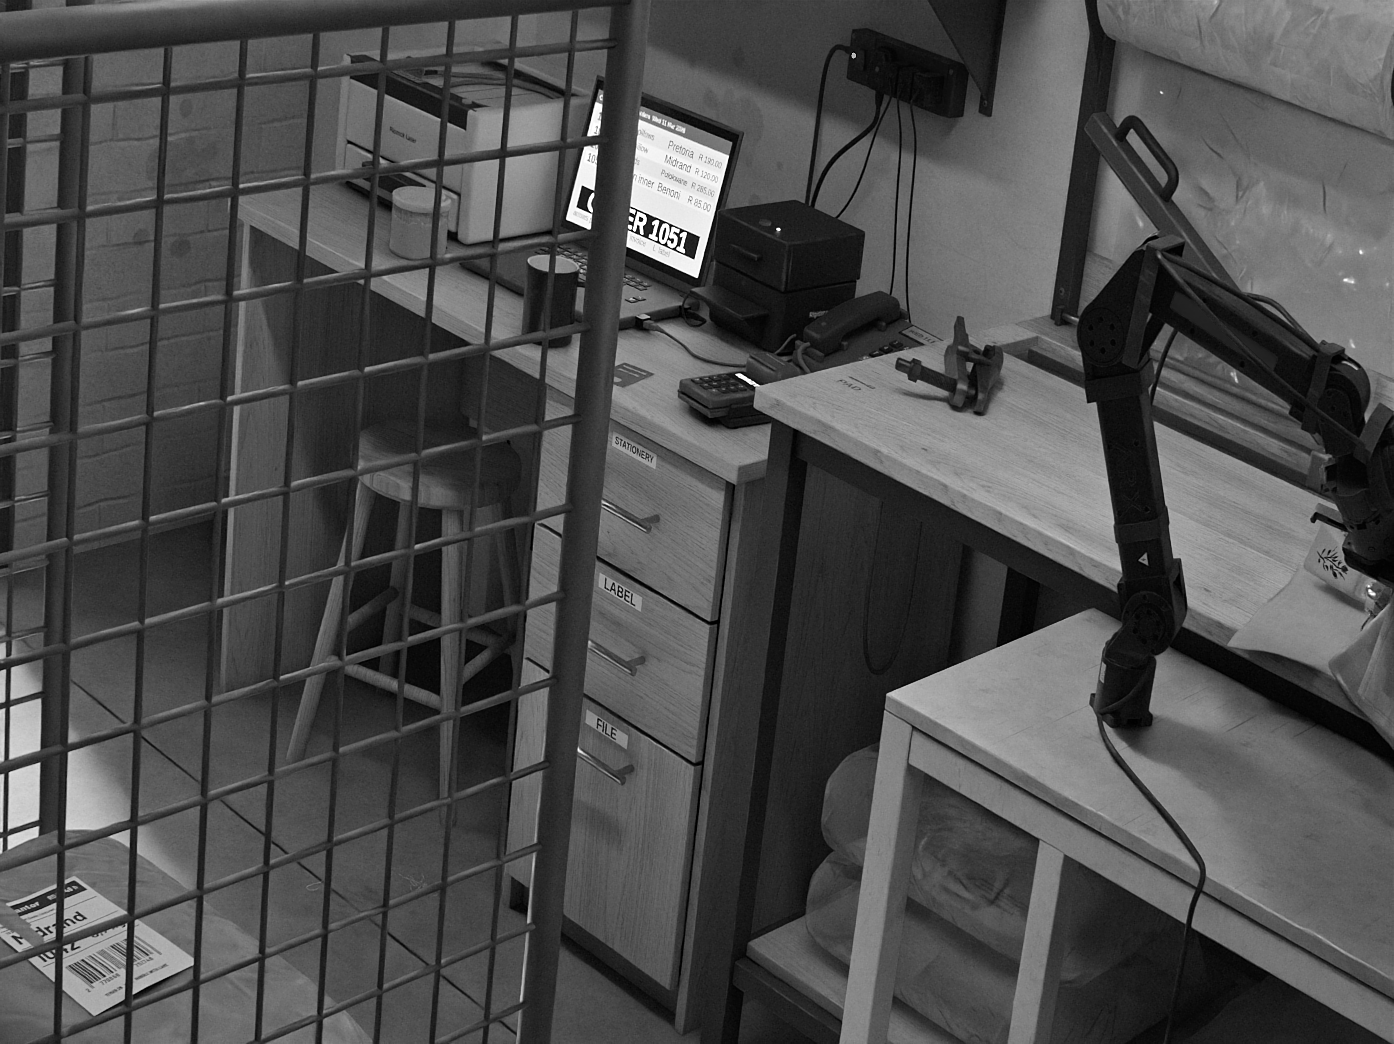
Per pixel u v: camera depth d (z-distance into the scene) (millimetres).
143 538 1386
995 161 3916
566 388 3715
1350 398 2575
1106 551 3023
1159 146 3470
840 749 3881
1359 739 2824
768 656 3442
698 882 3704
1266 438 3482
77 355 1319
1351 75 3251
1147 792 2609
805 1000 3511
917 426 3305
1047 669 2854
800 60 4164
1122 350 2644
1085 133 3713
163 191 1332
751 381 3671
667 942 3741
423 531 4752
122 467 4936
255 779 1496
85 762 4206
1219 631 2892
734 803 3519
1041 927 3099
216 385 5060
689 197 4070
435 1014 1671
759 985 3544
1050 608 3957
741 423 3619
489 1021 1715
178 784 4192
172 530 5067
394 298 3963
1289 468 3382
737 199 4302
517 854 1692
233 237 1376
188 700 4454
